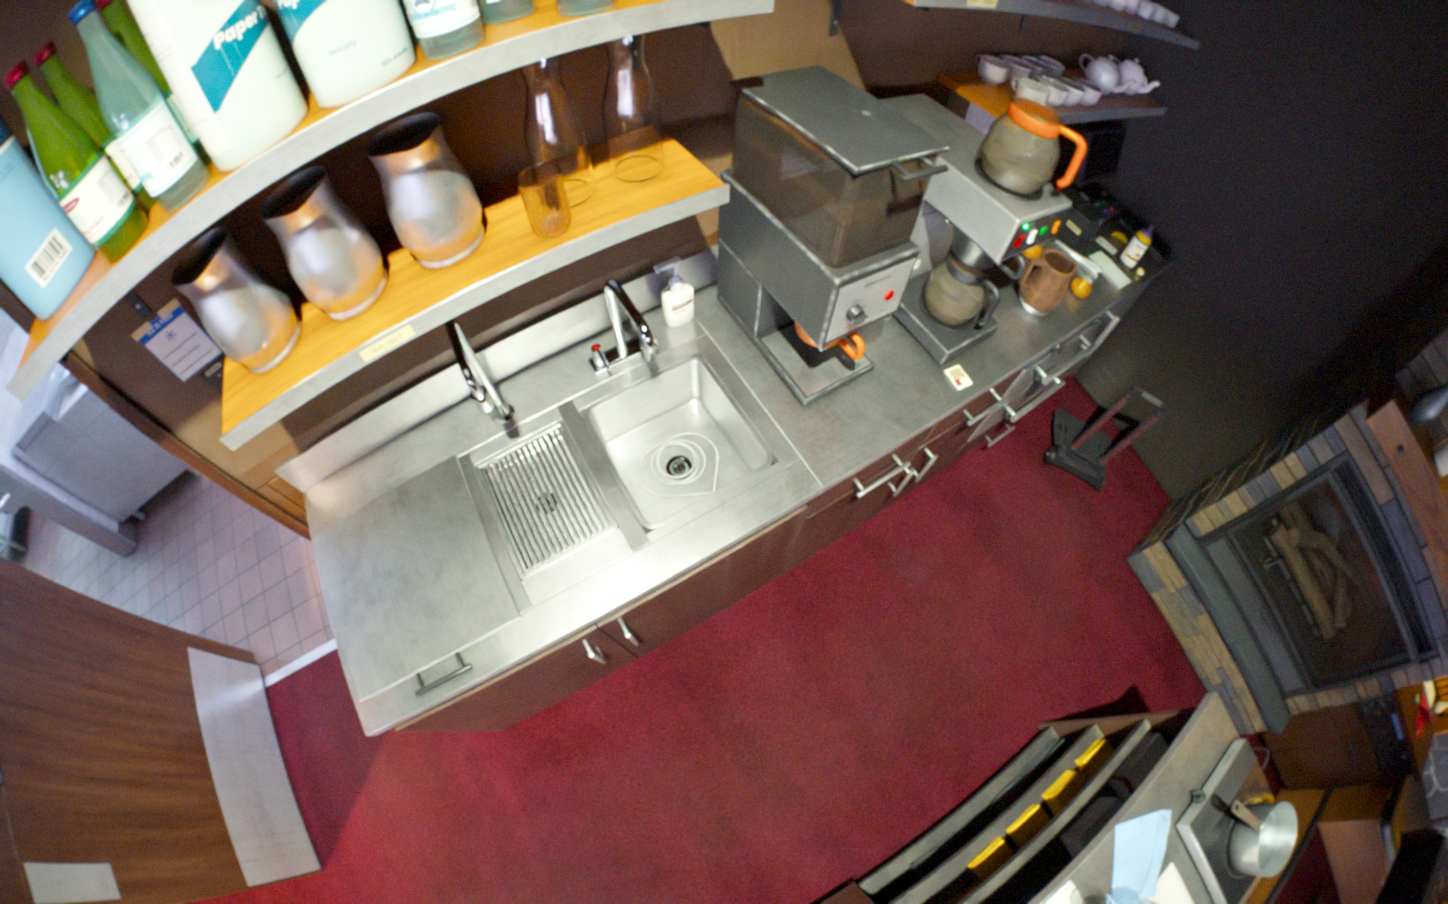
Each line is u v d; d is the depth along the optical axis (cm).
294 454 99.4
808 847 150.6
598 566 103.1
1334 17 46.5
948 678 176.6
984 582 192.8
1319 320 108.5
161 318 56.1
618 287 98.5
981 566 195.7
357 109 39.7
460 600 97.6
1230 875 61.5
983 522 204.0
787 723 170.4
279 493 104.4
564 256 73.7
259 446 90.9
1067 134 73.6
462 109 67.4
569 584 101.3
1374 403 73.3
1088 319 137.6
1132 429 218.2
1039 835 100.1
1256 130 99.1
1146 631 181.1
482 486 110.2
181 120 32.2
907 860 139.4
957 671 177.6
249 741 135.7
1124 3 84.2
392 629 94.0
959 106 124.1
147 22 17.9
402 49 40.7
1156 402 159.2
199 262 50.0
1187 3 92.0
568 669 129.4
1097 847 75.4
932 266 131.6
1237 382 154.0
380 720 86.6
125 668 91.0
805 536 150.0
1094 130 138.1
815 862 148.1
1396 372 67.6
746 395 121.3
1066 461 207.9
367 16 34.1
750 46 83.6
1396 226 64.3
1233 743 79.8
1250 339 141.0
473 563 101.1
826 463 114.0
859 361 121.7
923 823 153.1
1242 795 70.3
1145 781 82.7
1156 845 72.9
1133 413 213.9
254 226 59.0
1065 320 136.6
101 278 31.5
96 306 31.2
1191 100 115.8
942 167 67.5
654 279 124.4
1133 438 179.2
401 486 108.2
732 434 129.7
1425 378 57.5
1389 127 50.3
